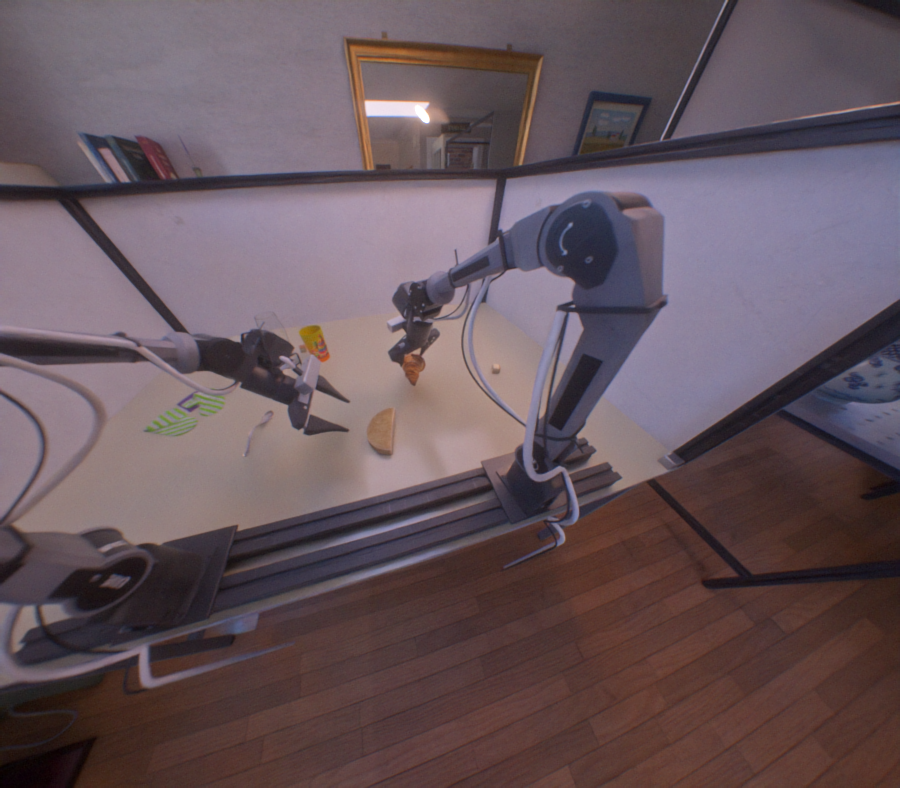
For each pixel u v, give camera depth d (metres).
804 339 0.304
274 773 0.619
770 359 0.338
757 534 1.032
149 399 0.693
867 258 0.250
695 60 1.149
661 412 0.505
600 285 0.163
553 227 0.170
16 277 0.494
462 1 0.875
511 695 0.720
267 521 0.417
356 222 0.845
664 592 0.897
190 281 0.828
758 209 0.320
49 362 0.174
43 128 0.834
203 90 0.877
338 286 0.988
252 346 0.344
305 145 1.060
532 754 0.634
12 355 0.157
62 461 0.517
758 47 0.650
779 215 0.303
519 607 0.888
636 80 1.158
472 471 0.444
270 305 0.965
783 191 0.296
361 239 0.888
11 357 0.154
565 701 0.705
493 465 0.446
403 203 0.842
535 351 0.836
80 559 0.200
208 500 0.448
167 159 0.959
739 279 0.353
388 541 0.361
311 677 0.761
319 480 0.478
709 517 1.101
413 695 0.728
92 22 0.719
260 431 0.583
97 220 0.655
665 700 0.694
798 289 0.301
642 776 0.596
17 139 0.834
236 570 0.360
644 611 0.858
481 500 0.438
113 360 0.208
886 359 0.514
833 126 0.243
